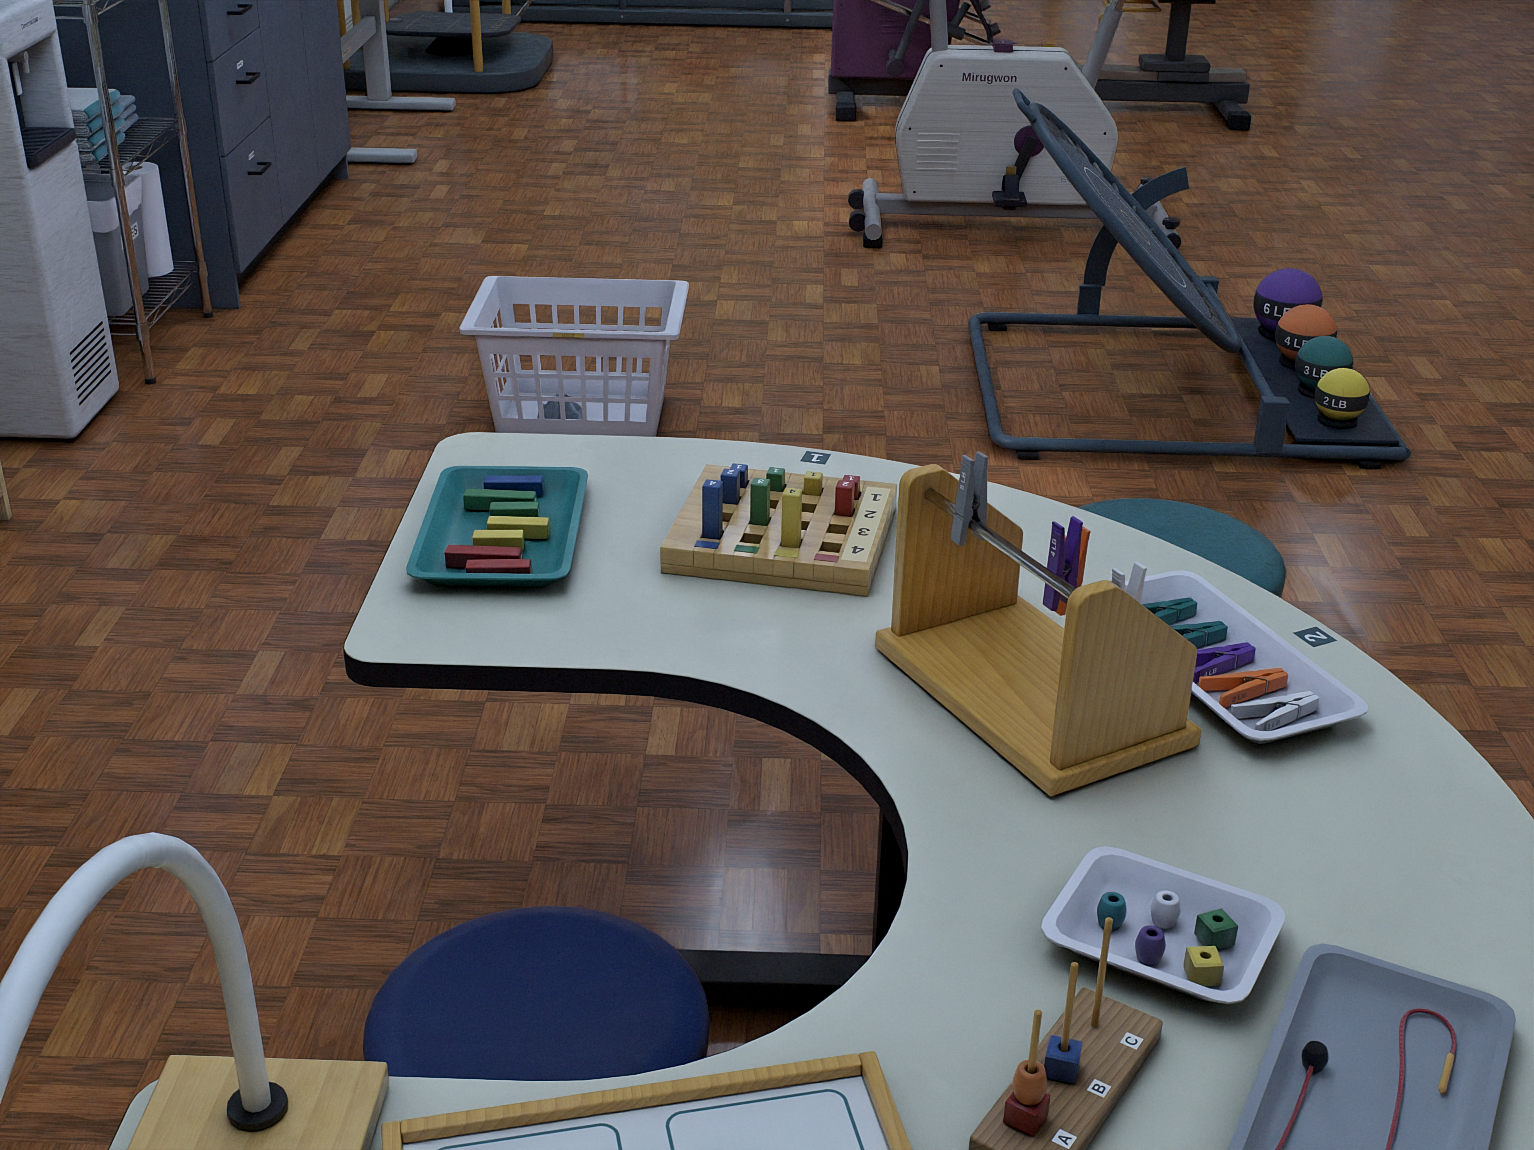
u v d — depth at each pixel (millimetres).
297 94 5390
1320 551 3770
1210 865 1631
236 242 4858
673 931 2660
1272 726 1816
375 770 3013
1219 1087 1386
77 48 4615
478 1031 1737
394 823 2884
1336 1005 1465
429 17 7495
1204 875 1618
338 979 2557
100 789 2954
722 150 6460
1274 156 6504
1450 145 6677
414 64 7210
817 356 4704
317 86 5605
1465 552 3776
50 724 3121
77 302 4119
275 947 2615
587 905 2710
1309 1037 1431
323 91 5675
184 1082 1339
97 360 4243
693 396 4454
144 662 3306
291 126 5337
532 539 2170
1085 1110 1336
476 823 2887
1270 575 2432
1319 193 6098
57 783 2967
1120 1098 1374
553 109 6943
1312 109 7129
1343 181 6231
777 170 6243
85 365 4173
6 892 2716
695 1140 1314
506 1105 1326
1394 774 1764
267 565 3644
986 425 4324
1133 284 5245
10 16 3739
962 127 5489
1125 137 6706
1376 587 3634
